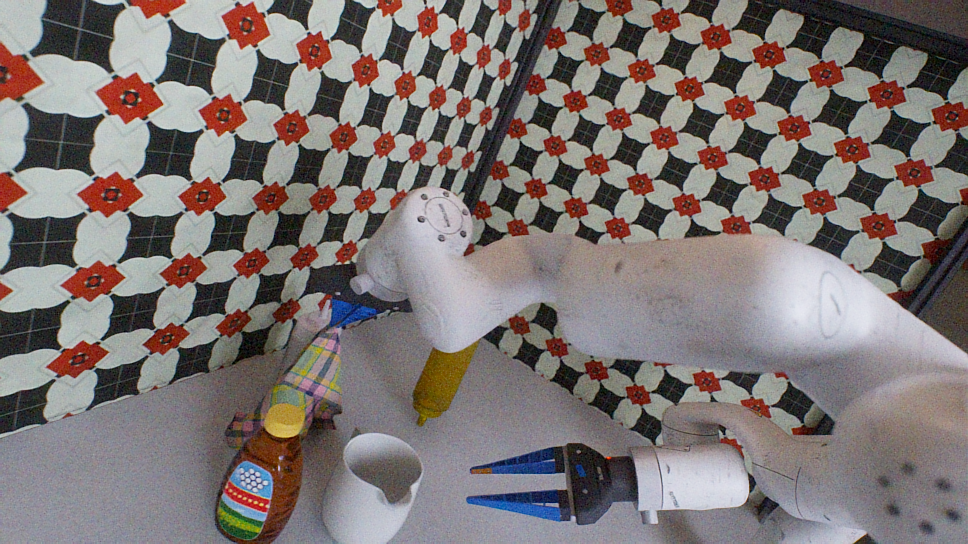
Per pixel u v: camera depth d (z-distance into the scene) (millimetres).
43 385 619
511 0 1073
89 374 665
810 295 273
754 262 283
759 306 275
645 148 1164
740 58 1069
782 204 1069
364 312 679
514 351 1352
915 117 966
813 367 350
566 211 1254
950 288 1606
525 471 688
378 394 978
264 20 632
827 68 1011
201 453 698
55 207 537
